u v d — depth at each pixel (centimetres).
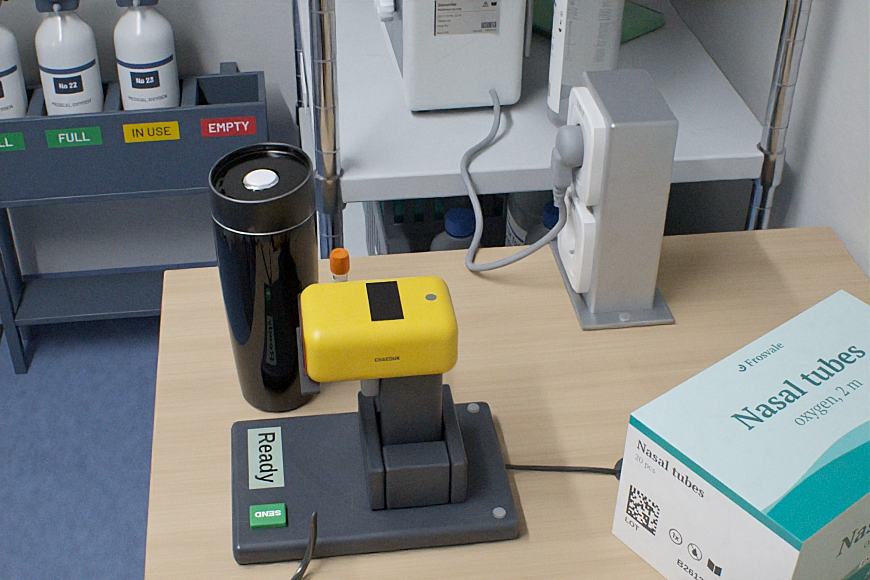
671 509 82.1
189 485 92.4
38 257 242.5
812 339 88.7
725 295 113.3
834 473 77.4
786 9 118.1
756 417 81.7
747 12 143.3
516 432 97.8
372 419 89.7
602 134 99.9
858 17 115.5
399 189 123.5
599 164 101.4
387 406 86.0
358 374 81.2
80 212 237.7
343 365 80.6
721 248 119.7
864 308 91.9
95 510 206.0
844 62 119.4
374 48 146.5
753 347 87.8
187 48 220.2
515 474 94.0
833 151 123.7
